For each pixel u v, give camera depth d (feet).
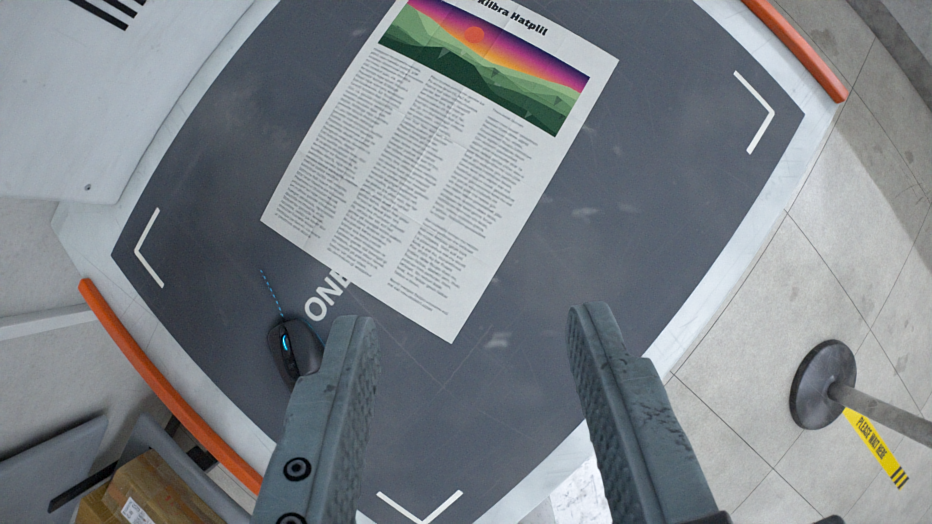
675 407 3.555
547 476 0.985
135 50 0.738
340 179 0.976
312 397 0.294
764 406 3.505
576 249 0.959
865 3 3.077
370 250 0.977
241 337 1.007
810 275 3.441
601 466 0.289
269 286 0.989
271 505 0.212
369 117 0.968
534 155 0.953
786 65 0.917
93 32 0.601
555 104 0.947
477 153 0.959
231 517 2.297
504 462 0.982
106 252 1.034
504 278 0.969
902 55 3.121
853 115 3.345
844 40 3.312
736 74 0.921
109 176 0.918
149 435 2.312
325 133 0.975
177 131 1.008
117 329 0.998
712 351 3.522
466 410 0.983
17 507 1.381
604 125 0.947
